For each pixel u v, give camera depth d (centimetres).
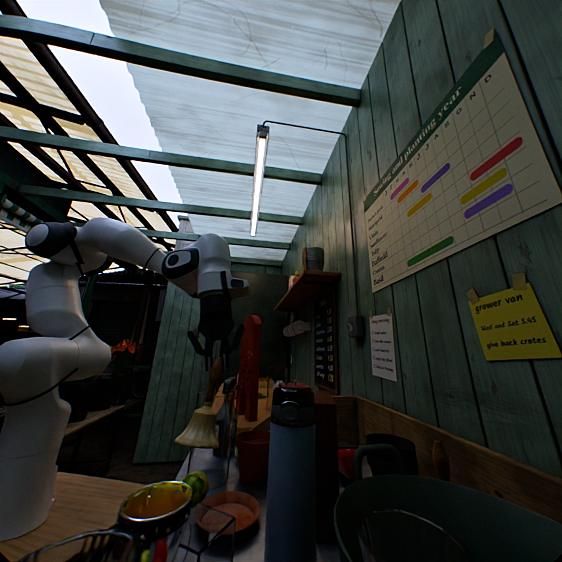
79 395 209.3
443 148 63.7
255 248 322.2
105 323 767.2
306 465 38.7
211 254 62.0
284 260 335.2
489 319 48.2
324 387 133.6
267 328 244.9
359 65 113.6
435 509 39.5
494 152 50.2
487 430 47.6
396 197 82.7
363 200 108.1
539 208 41.7
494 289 48.0
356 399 95.1
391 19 99.2
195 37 108.4
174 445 270.3
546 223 40.8
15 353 53.9
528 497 38.9
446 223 60.6
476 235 52.3
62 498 64.6
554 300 39.0
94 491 67.5
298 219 236.3
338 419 91.8
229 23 103.1
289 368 241.8
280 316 250.7
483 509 37.5
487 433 47.6
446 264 59.9
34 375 55.7
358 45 106.4
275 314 250.5
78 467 257.9
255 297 252.7
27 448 55.0
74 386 208.7
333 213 147.4
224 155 169.7
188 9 99.5
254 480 60.6
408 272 73.5
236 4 97.7
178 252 62.3
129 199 215.4
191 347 303.5
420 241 69.3
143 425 271.5
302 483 37.8
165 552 25.7
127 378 321.3
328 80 119.8
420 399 65.0
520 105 46.4
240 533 43.6
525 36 47.2
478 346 50.3
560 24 41.6
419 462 60.9
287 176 174.1
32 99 181.5
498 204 48.4
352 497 37.0
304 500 37.2
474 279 52.3
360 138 116.4
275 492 37.9
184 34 107.7
